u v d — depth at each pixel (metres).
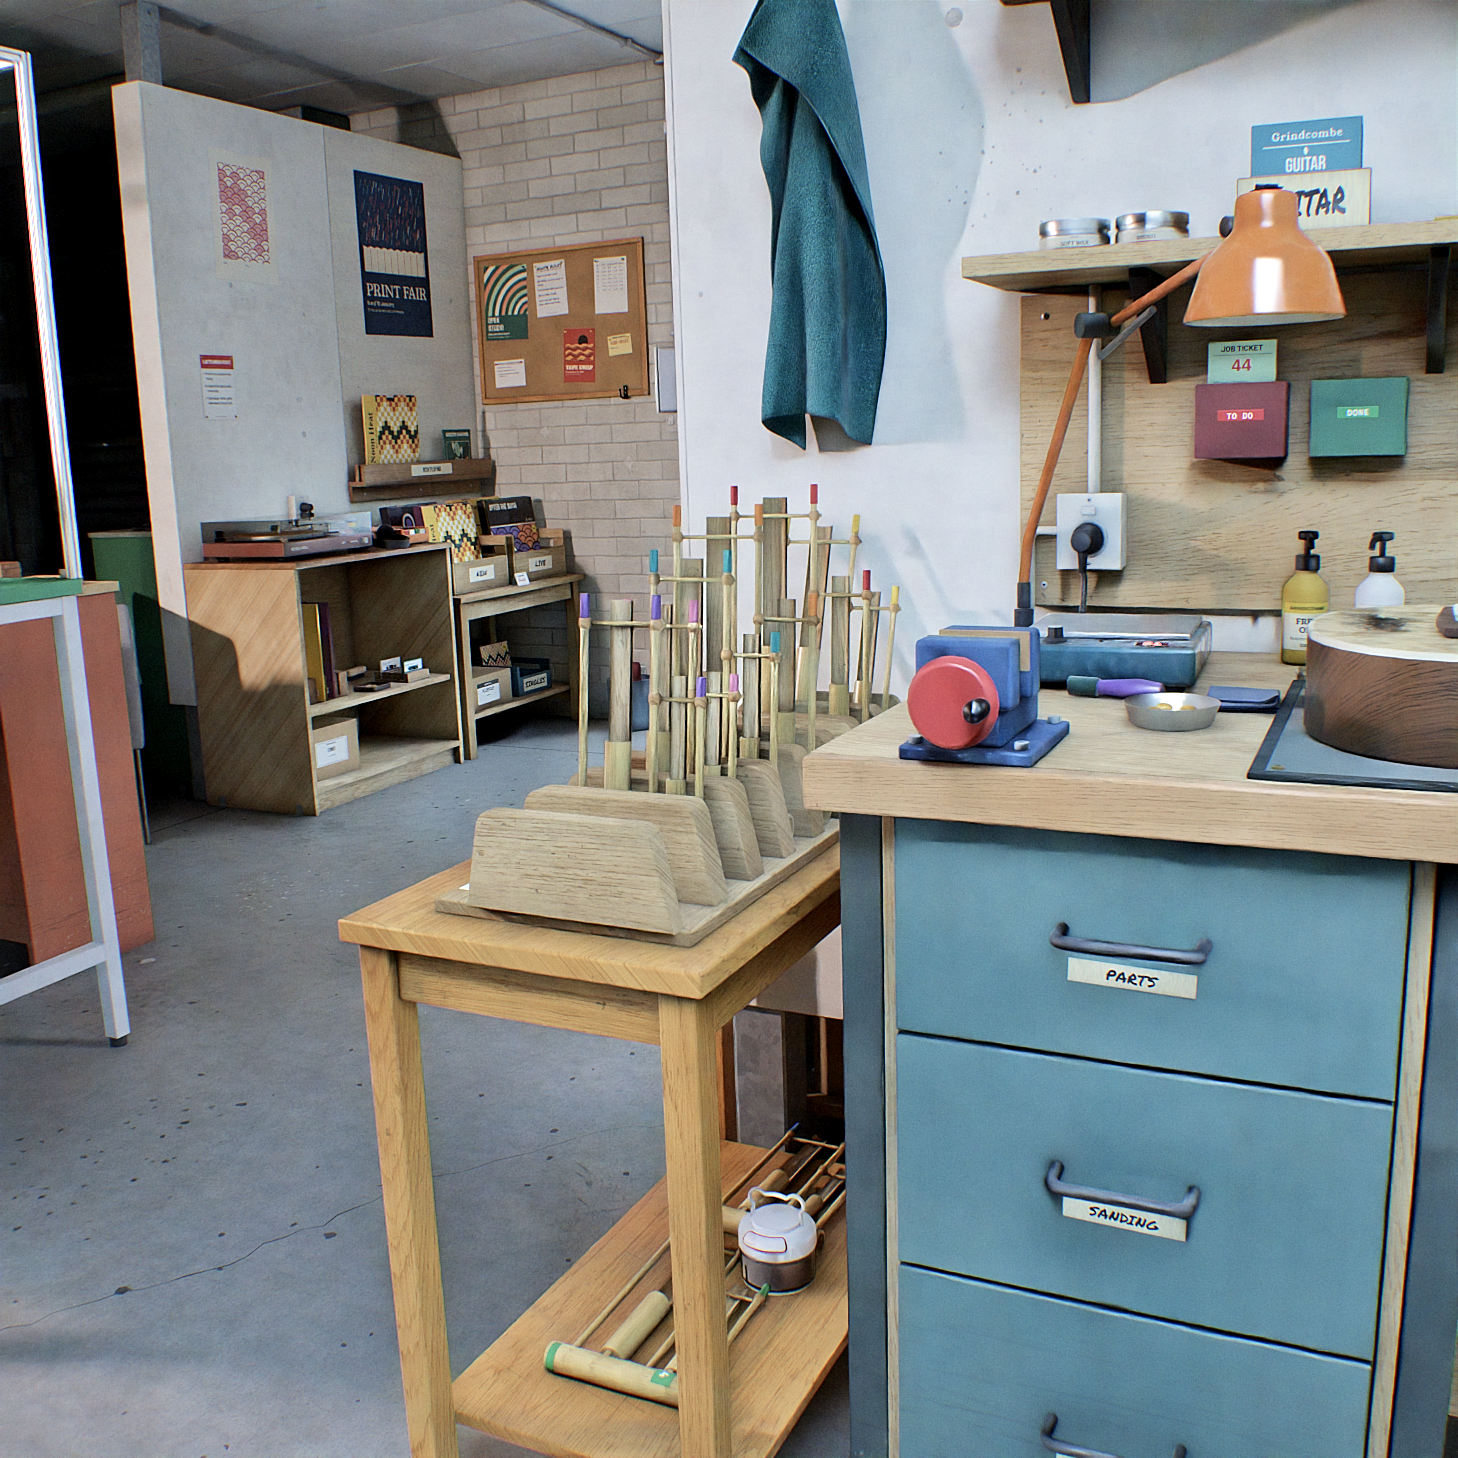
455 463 5.735
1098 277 1.548
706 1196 1.208
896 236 1.727
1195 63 1.541
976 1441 1.259
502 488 5.997
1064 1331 1.200
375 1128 2.416
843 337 1.730
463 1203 2.164
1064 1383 1.209
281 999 3.010
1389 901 1.020
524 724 5.915
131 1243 2.071
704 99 1.803
